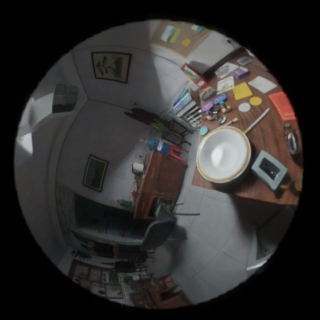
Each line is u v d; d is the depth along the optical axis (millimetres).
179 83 635
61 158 792
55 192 644
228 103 225
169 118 1464
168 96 916
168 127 1438
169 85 708
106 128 1247
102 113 1177
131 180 1464
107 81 621
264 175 73
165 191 1265
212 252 375
